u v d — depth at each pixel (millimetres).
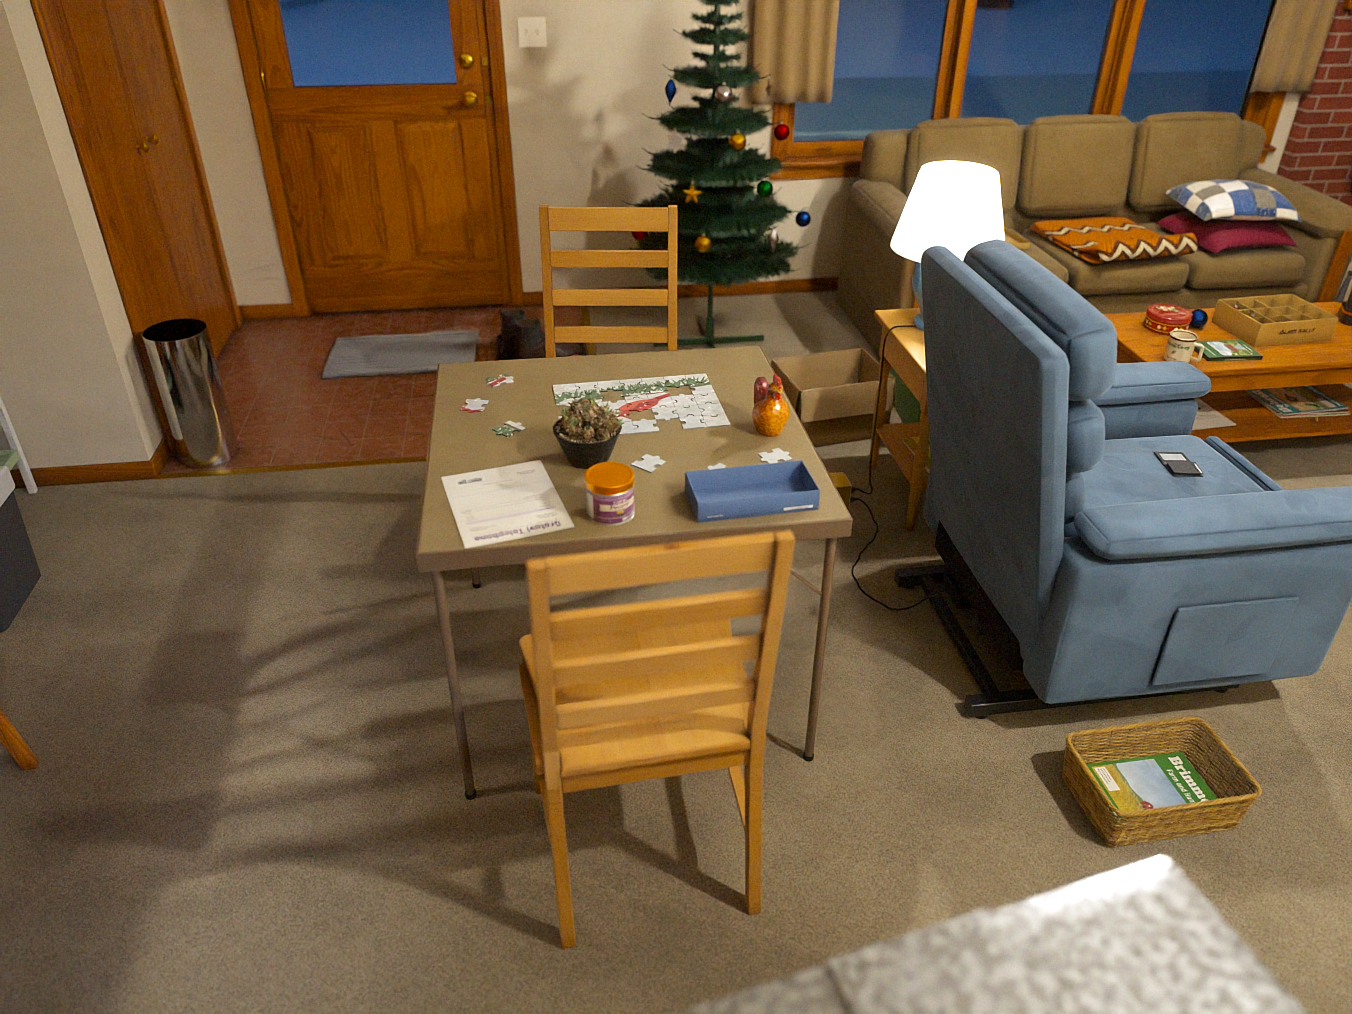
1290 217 4131
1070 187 4466
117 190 3365
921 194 2928
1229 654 2341
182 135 4057
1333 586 2298
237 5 3988
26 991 1920
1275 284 4255
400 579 3014
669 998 1918
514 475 2156
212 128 4225
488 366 2613
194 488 3435
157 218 3711
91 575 3019
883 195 4255
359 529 3234
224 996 1915
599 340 3141
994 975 1102
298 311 4677
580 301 3090
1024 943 1149
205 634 2797
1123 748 2383
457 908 2077
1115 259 4044
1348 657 2755
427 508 2046
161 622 2838
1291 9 4554
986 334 2173
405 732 2491
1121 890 1209
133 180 3510
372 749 2443
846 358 3875
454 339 4487
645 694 1763
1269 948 2017
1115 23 4634
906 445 3373
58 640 2770
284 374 4187
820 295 4988
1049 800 2329
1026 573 2282
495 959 1983
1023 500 2190
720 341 4481
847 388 3606
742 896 2107
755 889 2044
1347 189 5102
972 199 2865
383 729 2499
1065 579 2212
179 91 4031
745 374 2586
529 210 4608
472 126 4379
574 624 1589
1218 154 4516
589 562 1503
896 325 3196
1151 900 1198
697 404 2439
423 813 2282
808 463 2210
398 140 4369
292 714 2540
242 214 4426
